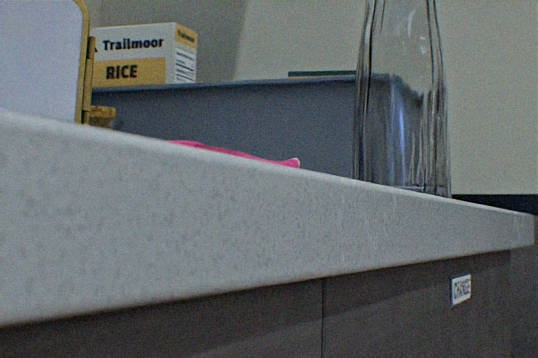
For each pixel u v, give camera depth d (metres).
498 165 1.261
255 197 0.264
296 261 0.297
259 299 0.340
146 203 0.203
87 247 0.180
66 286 0.174
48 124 0.169
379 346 0.509
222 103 0.901
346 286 0.448
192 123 0.912
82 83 0.577
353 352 0.459
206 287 0.233
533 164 1.245
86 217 0.180
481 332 0.880
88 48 0.591
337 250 0.340
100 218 0.185
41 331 0.212
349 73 0.896
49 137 0.169
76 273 0.177
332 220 0.334
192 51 0.997
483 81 1.274
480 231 0.686
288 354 0.369
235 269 0.250
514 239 0.905
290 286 0.372
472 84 1.279
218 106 0.902
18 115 0.162
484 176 1.267
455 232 0.582
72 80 0.578
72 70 0.581
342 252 0.346
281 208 0.284
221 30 1.420
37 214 0.165
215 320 0.303
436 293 0.666
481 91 1.274
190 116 0.913
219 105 0.902
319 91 0.865
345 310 0.446
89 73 0.583
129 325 0.250
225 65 1.415
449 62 1.292
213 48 1.423
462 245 0.608
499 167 1.261
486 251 0.722
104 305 0.188
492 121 1.267
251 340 0.333
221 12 1.421
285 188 0.287
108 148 0.188
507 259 1.085
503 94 1.263
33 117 0.167
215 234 0.237
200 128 0.909
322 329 0.416
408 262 0.457
